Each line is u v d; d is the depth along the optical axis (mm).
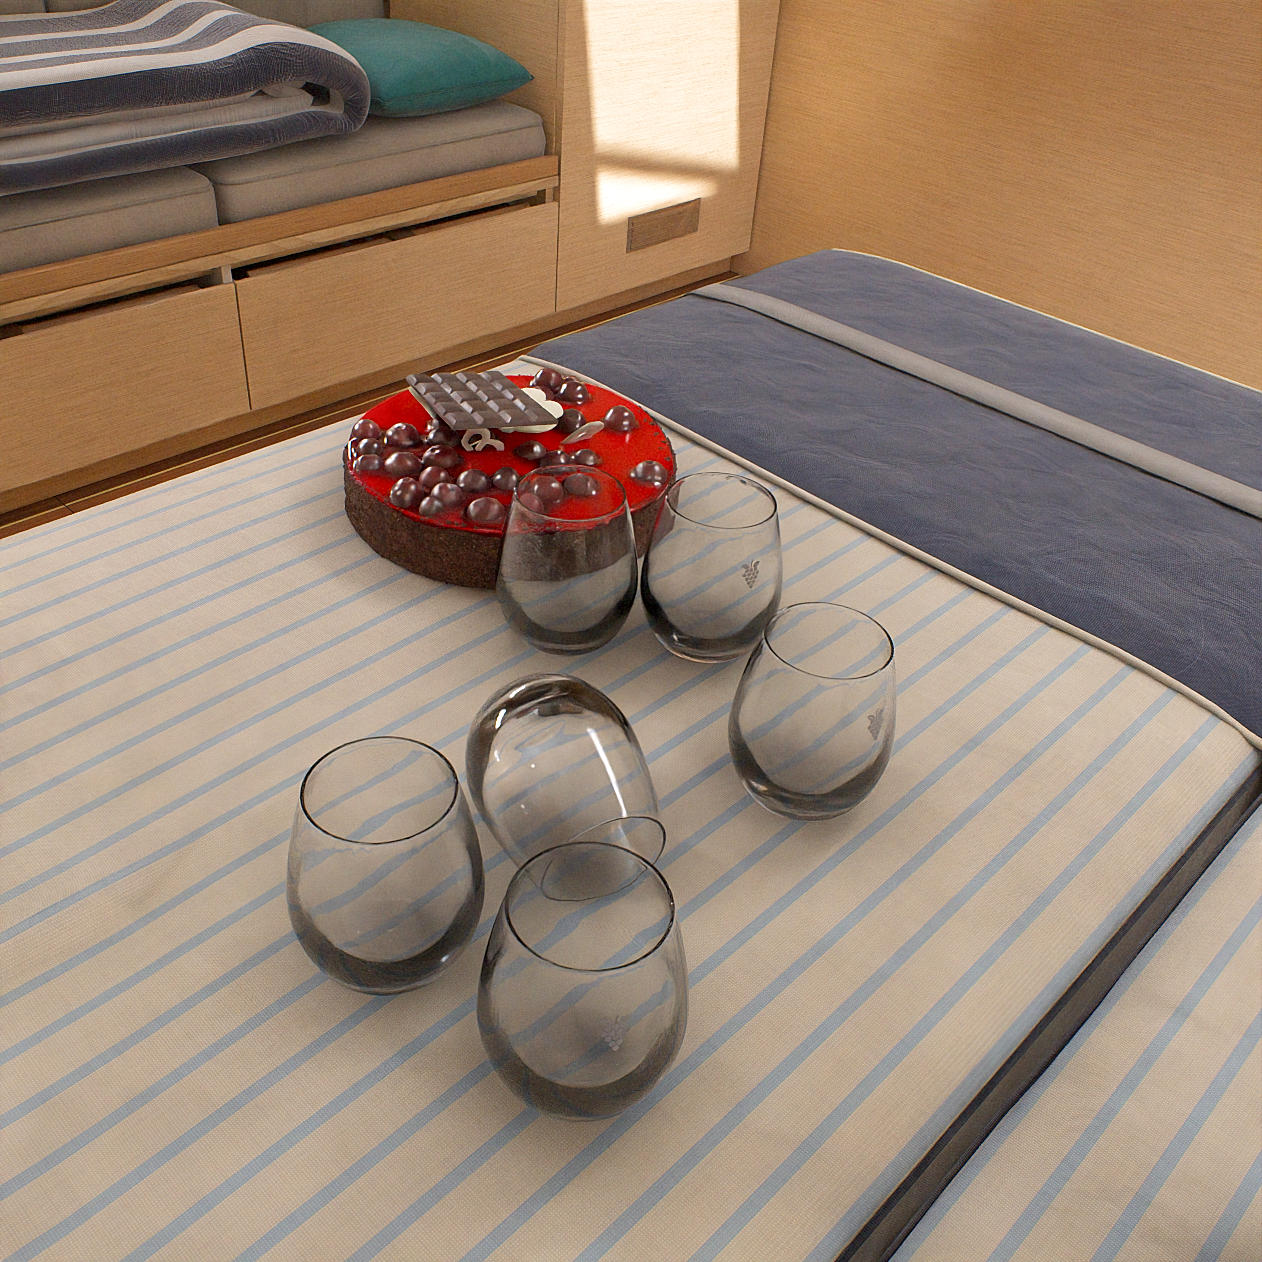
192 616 745
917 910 597
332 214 1969
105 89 1661
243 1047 512
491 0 2230
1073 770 685
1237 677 758
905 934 585
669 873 602
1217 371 2179
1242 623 797
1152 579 828
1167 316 2203
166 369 1883
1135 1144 505
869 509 881
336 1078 502
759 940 573
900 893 604
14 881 582
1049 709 723
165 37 1864
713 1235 466
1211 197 2074
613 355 1063
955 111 2331
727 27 2419
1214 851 673
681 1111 501
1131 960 607
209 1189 464
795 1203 480
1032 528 872
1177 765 701
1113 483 932
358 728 674
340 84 1910
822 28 2457
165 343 1862
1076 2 2103
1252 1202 484
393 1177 470
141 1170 469
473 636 746
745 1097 510
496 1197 466
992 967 578
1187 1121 514
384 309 2131
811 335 1122
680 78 2390
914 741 694
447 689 705
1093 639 775
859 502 886
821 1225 479
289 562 795
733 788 653
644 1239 460
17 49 1745
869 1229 490
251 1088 497
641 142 2394
